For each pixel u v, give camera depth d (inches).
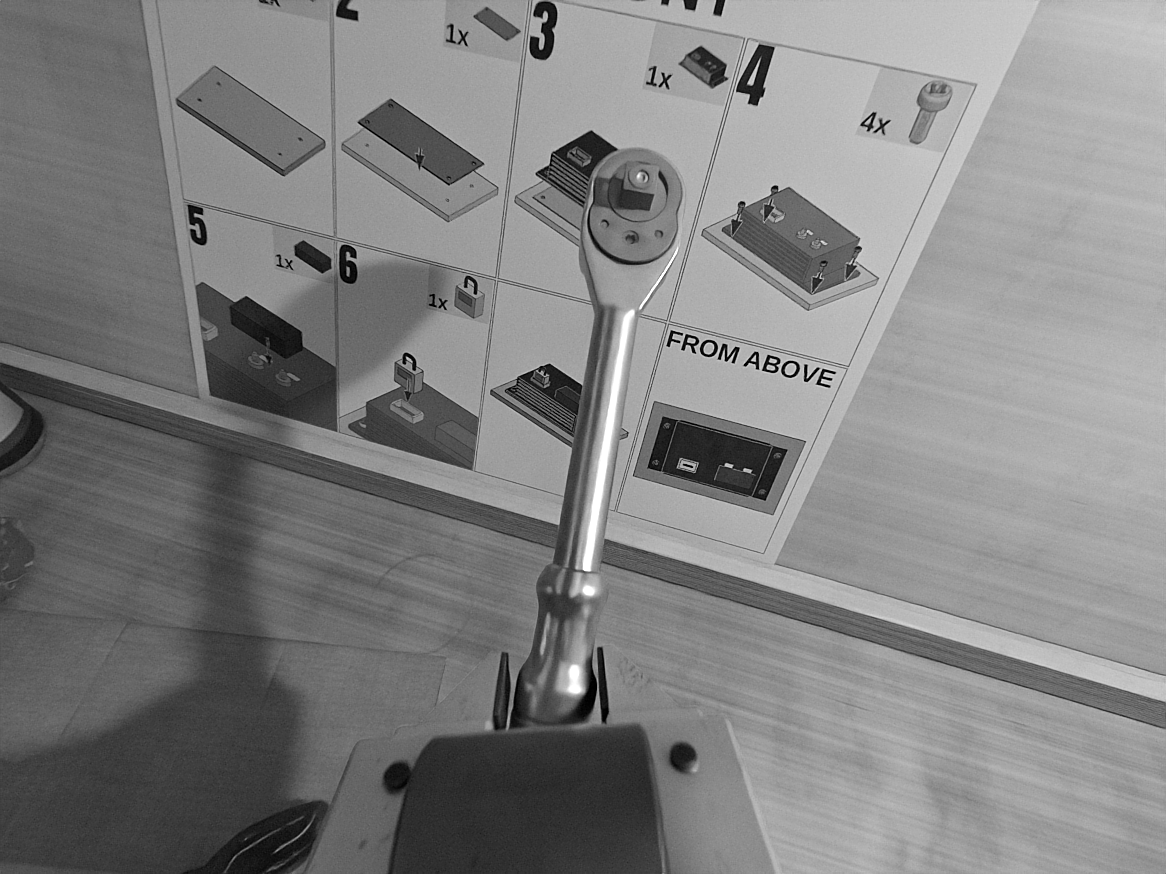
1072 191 9.26
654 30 9.44
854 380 11.29
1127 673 12.39
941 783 12.14
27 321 15.10
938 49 8.80
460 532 14.67
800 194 10.05
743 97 9.59
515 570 14.18
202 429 14.67
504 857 3.34
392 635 12.97
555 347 12.29
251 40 10.81
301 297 13.04
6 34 11.77
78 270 14.03
